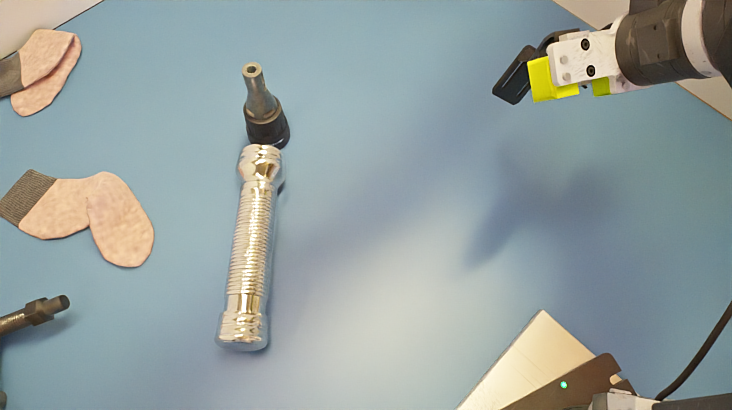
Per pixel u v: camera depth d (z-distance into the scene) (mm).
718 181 545
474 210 521
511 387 435
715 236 515
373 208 519
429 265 493
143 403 430
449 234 508
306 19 633
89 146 543
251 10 638
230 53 605
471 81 596
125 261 479
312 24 630
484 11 648
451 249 501
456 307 475
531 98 587
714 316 477
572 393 425
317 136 556
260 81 455
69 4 610
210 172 532
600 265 498
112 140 547
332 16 637
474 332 465
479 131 565
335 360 451
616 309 478
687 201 532
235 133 555
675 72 302
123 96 573
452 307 475
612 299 483
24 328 455
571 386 428
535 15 648
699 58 280
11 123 553
